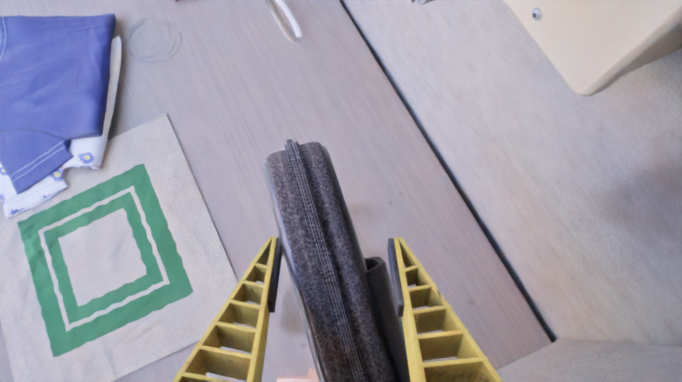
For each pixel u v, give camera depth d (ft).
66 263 1.375
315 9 1.538
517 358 1.173
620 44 0.476
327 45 1.494
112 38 1.539
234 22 1.559
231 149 1.427
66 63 1.517
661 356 0.770
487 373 0.388
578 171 0.831
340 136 1.399
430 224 1.293
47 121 1.468
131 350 1.281
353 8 1.504
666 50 0.530
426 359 0.440
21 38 1.564
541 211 1.001
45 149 1.459
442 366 0.394
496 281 1.231
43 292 1.358
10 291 1.370
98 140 1.449
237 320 0.493
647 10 0.433
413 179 1.336
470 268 1.248
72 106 1.464
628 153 0.706
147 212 1.393
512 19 0.814
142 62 1.555
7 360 1.318
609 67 0.501
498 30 0.864
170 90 1.512
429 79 1.220
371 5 1.358
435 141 1.365
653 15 0.430
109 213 1.406
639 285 0.814
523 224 1.098
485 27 0.897
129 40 1.587
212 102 1.482
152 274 1.336
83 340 1.304
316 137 1.407
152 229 1.375
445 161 1.362
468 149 1.191
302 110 1.438
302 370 1.222
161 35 1.578
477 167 1.189
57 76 1.506
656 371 0.723
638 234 0.762
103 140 1.455
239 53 1.522
